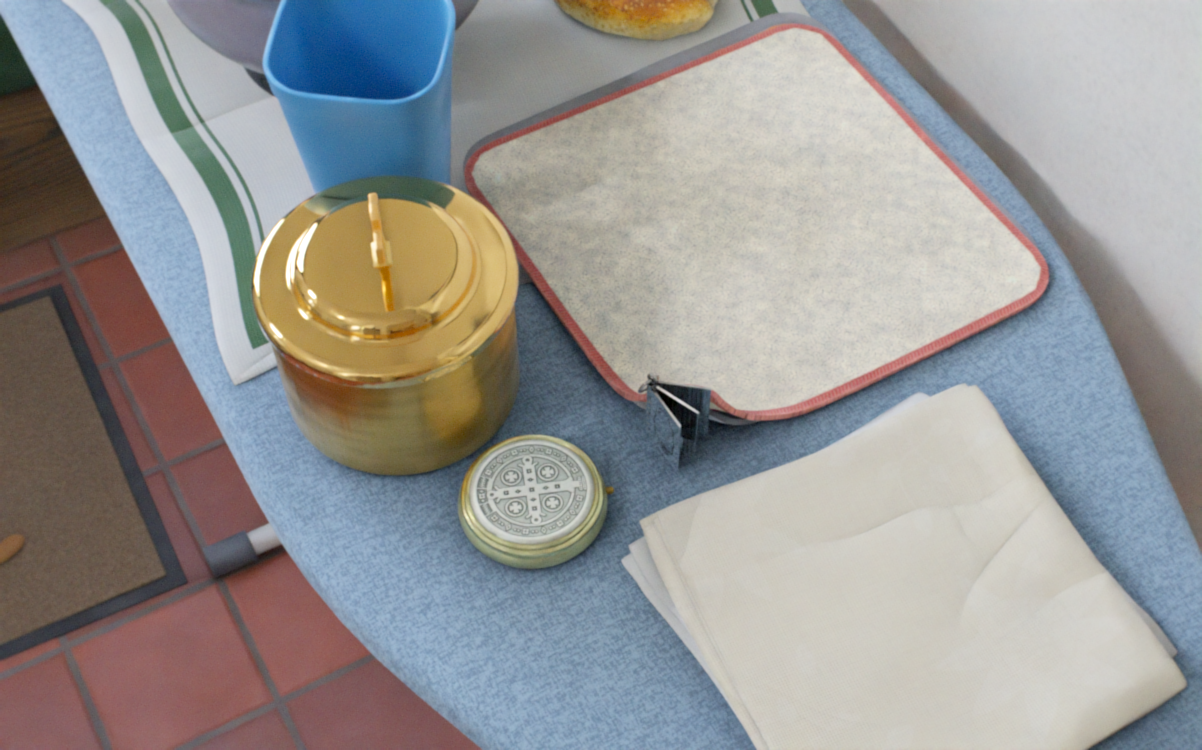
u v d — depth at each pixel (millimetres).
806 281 649
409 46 625
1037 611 555
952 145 699
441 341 548
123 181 680
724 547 568
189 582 1575
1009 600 558
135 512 1612
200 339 634
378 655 567
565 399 619
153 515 1615
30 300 1769
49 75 717
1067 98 696
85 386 1700
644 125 697
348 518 588
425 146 598
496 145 689
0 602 1553
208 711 1498
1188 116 634
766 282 648
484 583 573
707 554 566
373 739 1484
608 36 735
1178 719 547
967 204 673
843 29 740
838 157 688
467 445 595
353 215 569
